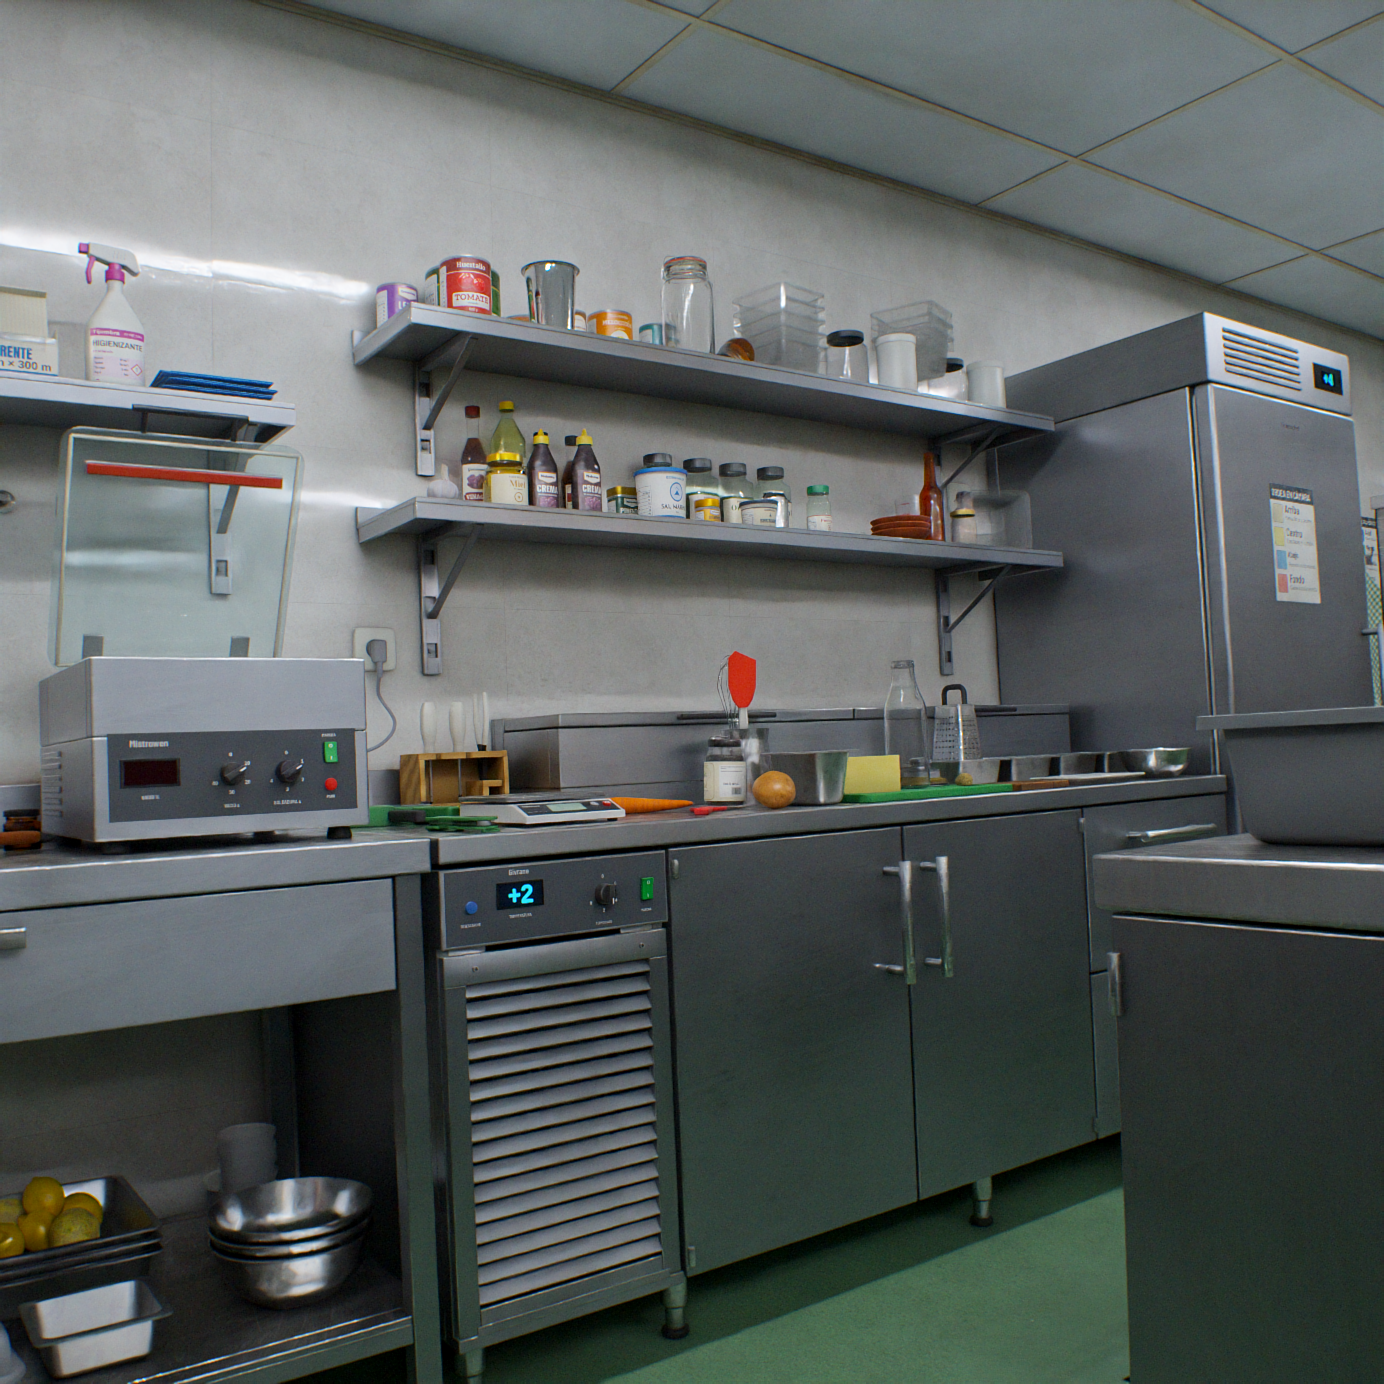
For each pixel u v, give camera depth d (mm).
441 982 1852
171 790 1751
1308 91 3035
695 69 2860
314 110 2543
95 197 2290
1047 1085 2577
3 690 2159
